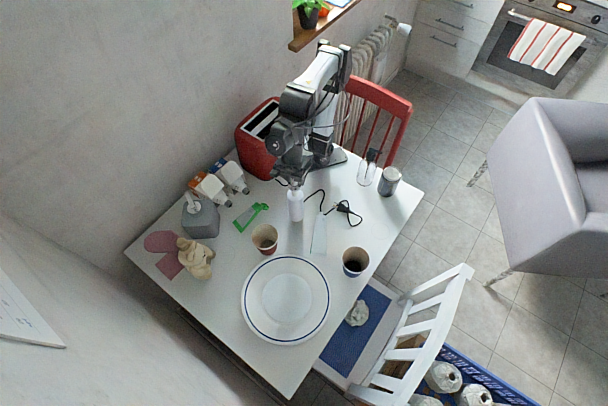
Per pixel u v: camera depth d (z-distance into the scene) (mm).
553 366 1506
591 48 1705
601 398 1431
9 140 624
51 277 538
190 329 1422
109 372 384
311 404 1439
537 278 1728
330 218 1093
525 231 1348
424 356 720
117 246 1029
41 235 767
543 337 1574
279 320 893
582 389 1453
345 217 1094
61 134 703
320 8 1166
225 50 974
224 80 1039
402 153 2177
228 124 1177
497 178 1622
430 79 2560
